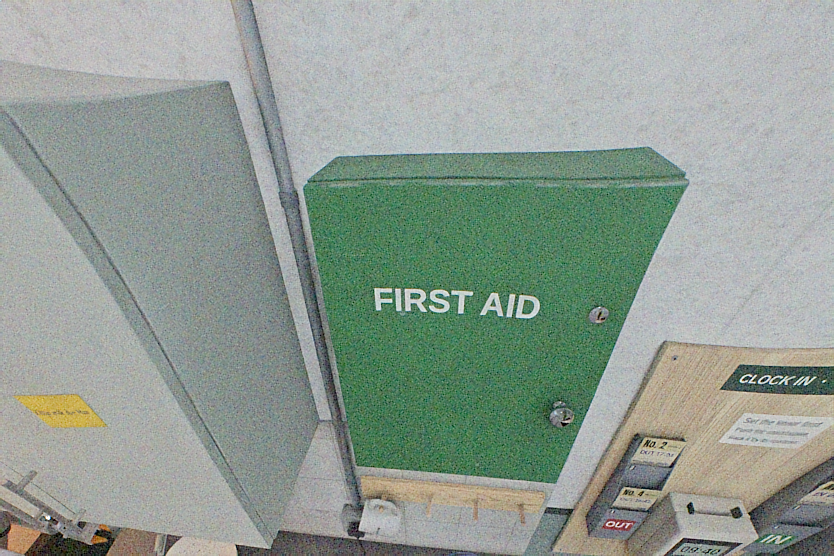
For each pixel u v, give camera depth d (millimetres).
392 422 585
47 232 235
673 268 451
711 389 564
